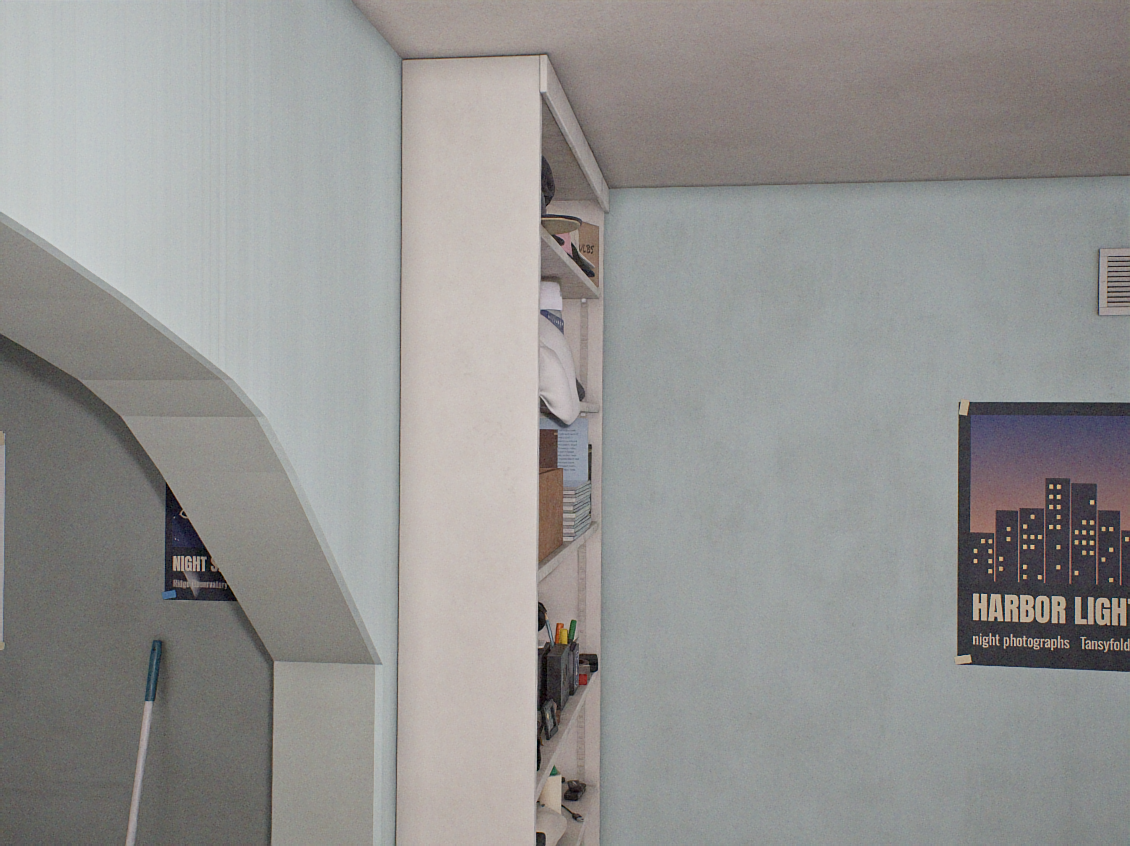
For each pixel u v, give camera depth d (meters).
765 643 2.696
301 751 1.719
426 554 1.771
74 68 0.884
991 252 2.628
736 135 2.233
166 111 1.028
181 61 1.056
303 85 1.362
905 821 2.654
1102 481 2.595
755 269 2.699
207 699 2.882
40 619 2.941
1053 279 2.610
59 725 2.934
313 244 1.397
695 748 2.718
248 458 1.328
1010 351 2.622
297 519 1.421
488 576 1.758
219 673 2.878
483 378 1.759
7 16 0.803
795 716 2.687
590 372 2.728
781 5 1.543
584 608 2.727
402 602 1.776
